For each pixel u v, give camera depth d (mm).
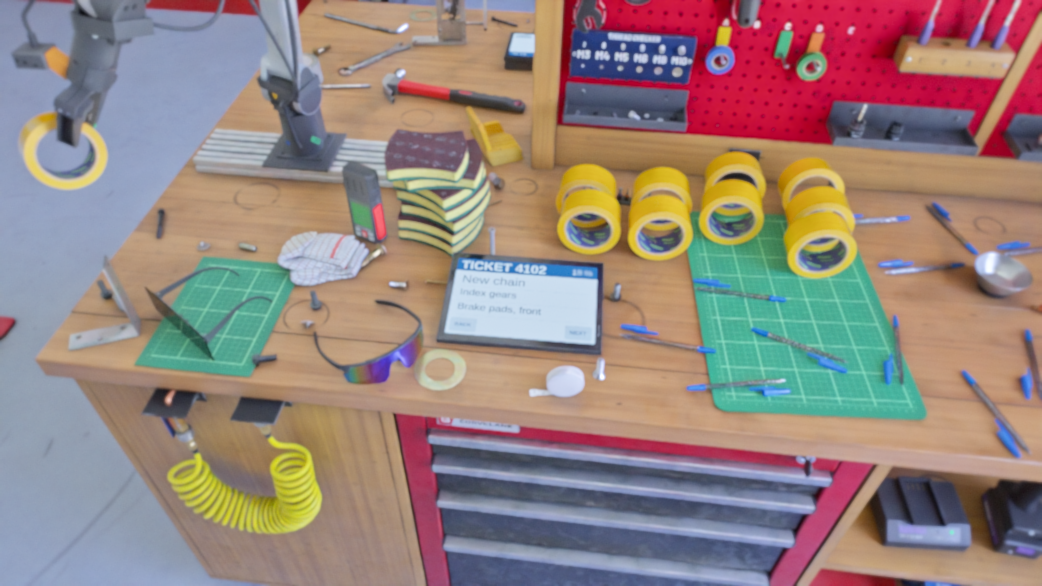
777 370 1068
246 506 1247
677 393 1040
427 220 1232
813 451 1003
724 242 1266
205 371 1053
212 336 1058
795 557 1265
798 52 1224
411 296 1172
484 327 1108
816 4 1165
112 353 1079
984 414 1021
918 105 1265
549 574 1448
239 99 1600
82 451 1961
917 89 1245
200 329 1111
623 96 1315
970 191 1369
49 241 2567
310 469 1150
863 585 1634
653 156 1397
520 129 1528
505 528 1332
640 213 1190
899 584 1639
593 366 1074
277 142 1417
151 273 1203
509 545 1368
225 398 1118
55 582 1707
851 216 1199
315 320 1132
